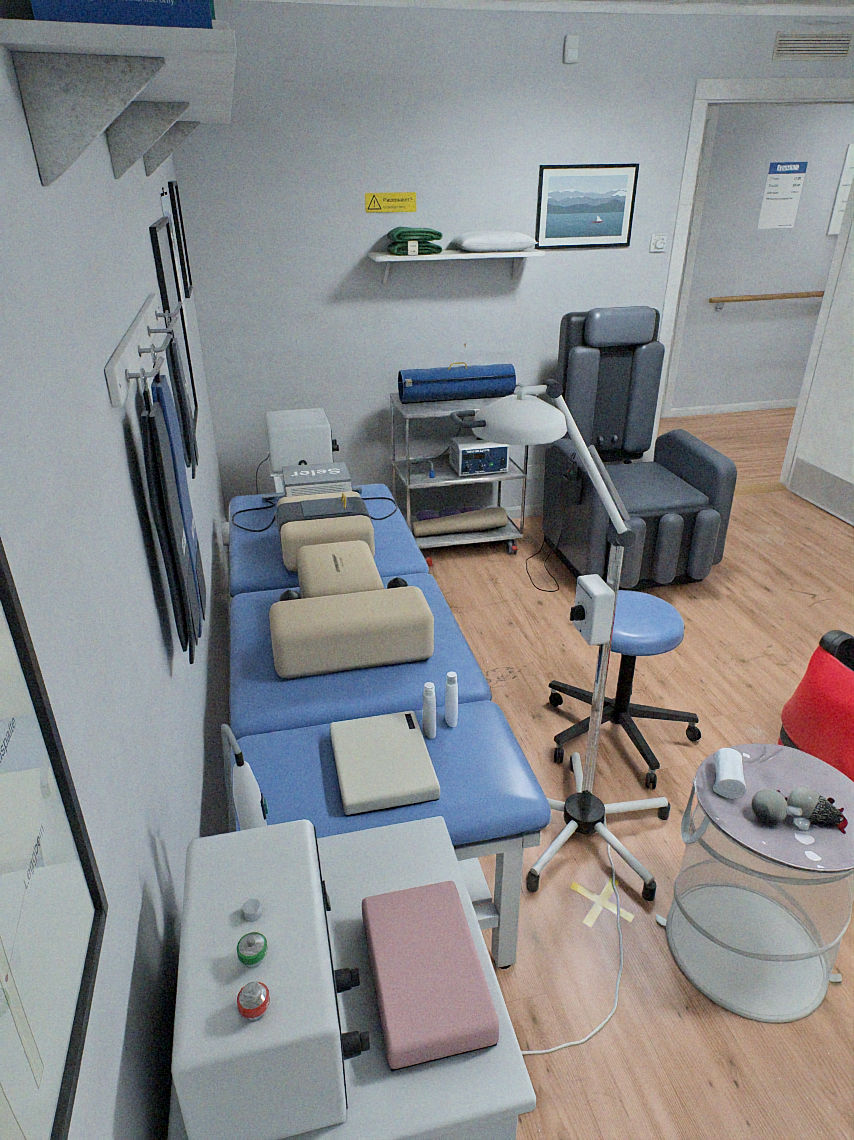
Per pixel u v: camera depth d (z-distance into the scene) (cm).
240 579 243.0
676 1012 182.6
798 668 306.2
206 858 98.7
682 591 362.3
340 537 242.0
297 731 176.6
